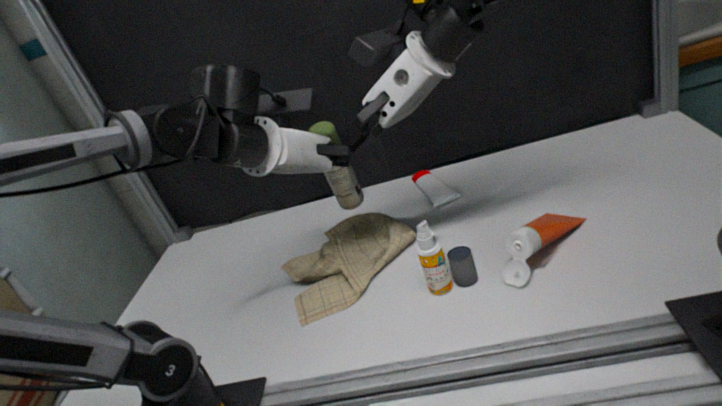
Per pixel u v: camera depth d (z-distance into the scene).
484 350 0.534
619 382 0.483
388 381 0.541
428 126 0.985
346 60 0.915
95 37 0.938
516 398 0.505
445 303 0.661
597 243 0.663
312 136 0.613
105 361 0.440
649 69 0.900
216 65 0.514
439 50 0.560
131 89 0.986
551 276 0.638
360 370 0.569
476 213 0.822
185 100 0.993
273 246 0.958
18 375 0.407
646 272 0.591
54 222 1.431
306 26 0.891
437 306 0.661
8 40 1.440
